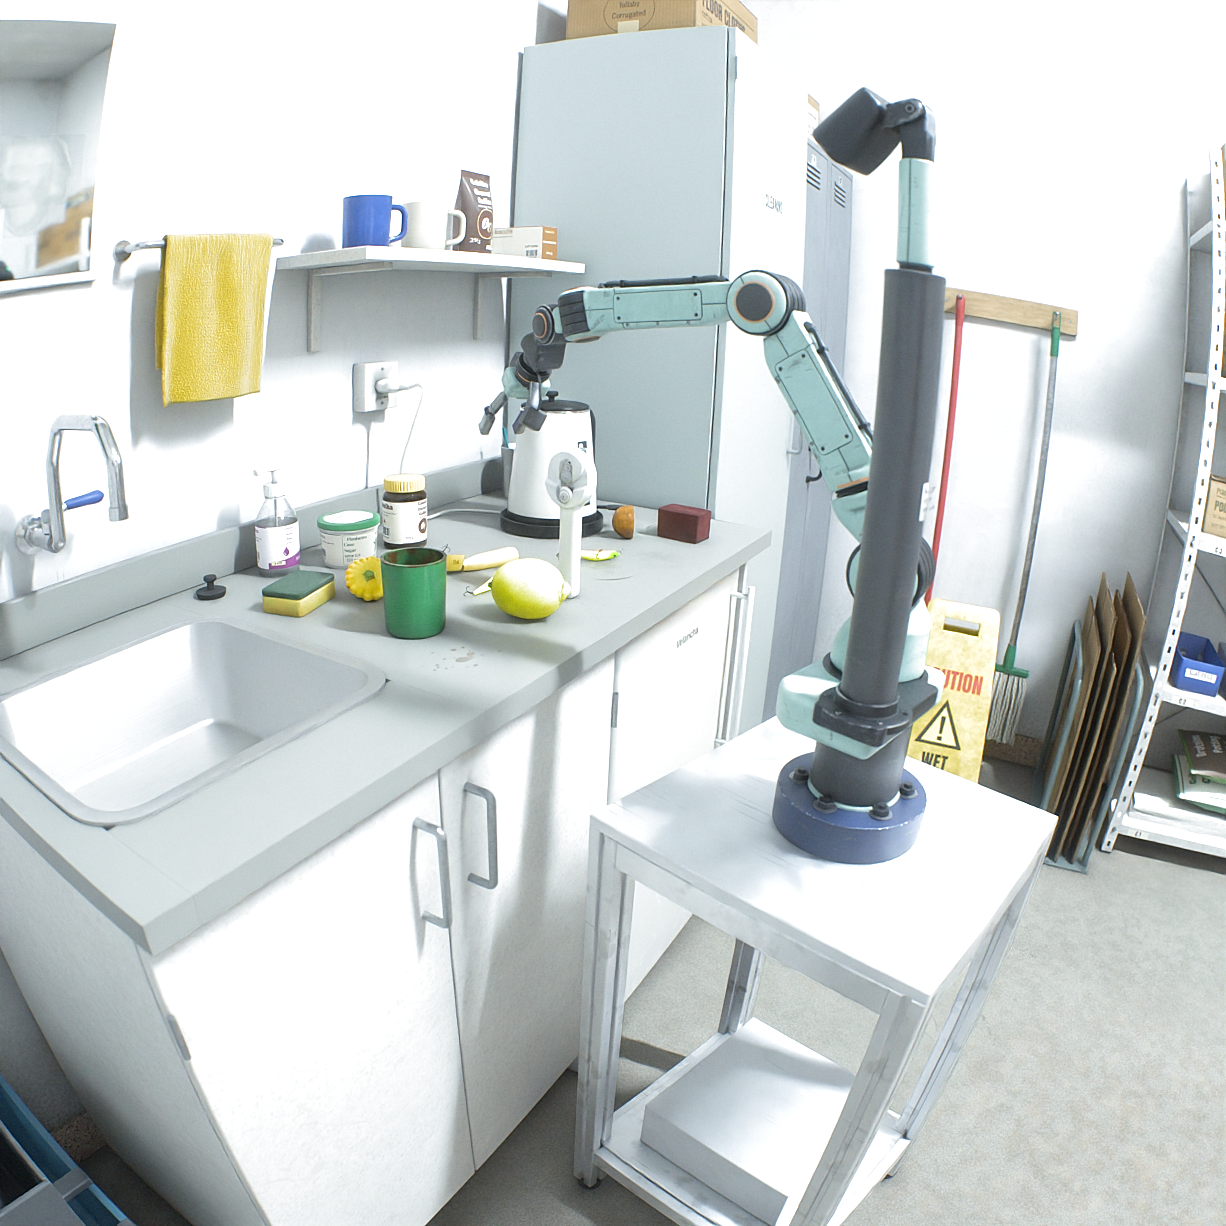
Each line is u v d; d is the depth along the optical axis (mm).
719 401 1559
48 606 936
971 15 1862
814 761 890
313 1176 750
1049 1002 1550
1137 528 2175
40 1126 791
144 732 965
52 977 764
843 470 787
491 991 1031
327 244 1247
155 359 1028
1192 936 1677
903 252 601
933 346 614
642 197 1492
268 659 993
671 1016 1593
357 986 777
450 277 1538
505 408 1805
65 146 764
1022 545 2388
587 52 1428
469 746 833
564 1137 1294
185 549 1130
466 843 908
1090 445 2183
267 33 975
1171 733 2273
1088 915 1820
